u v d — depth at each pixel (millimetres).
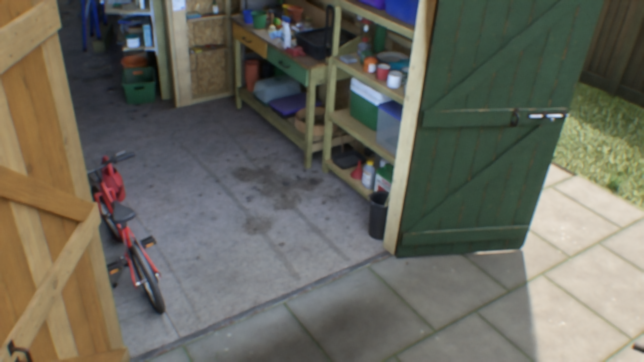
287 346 2872
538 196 3369
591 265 3527
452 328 3029
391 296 3211
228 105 5182
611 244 3718
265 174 4226
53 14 1670
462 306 3172
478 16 2673
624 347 2977
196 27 4898
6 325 1547
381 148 3597
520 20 2716
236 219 3743
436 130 2999
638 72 5527
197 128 4780
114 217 2757
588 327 3083
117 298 3090
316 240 3600
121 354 2479
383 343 2919
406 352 2877
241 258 3419
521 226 3468
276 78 4736
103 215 3368
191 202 3878
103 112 4942
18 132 1554
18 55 1490
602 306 3225
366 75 3518
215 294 3154
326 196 4022
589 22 2775
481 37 2736
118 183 3767
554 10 2691
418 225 3330
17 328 1578
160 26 4844
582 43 2835
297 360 2801
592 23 2781
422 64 2823
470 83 2847
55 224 1813
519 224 3475
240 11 4589
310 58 3962
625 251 3663
